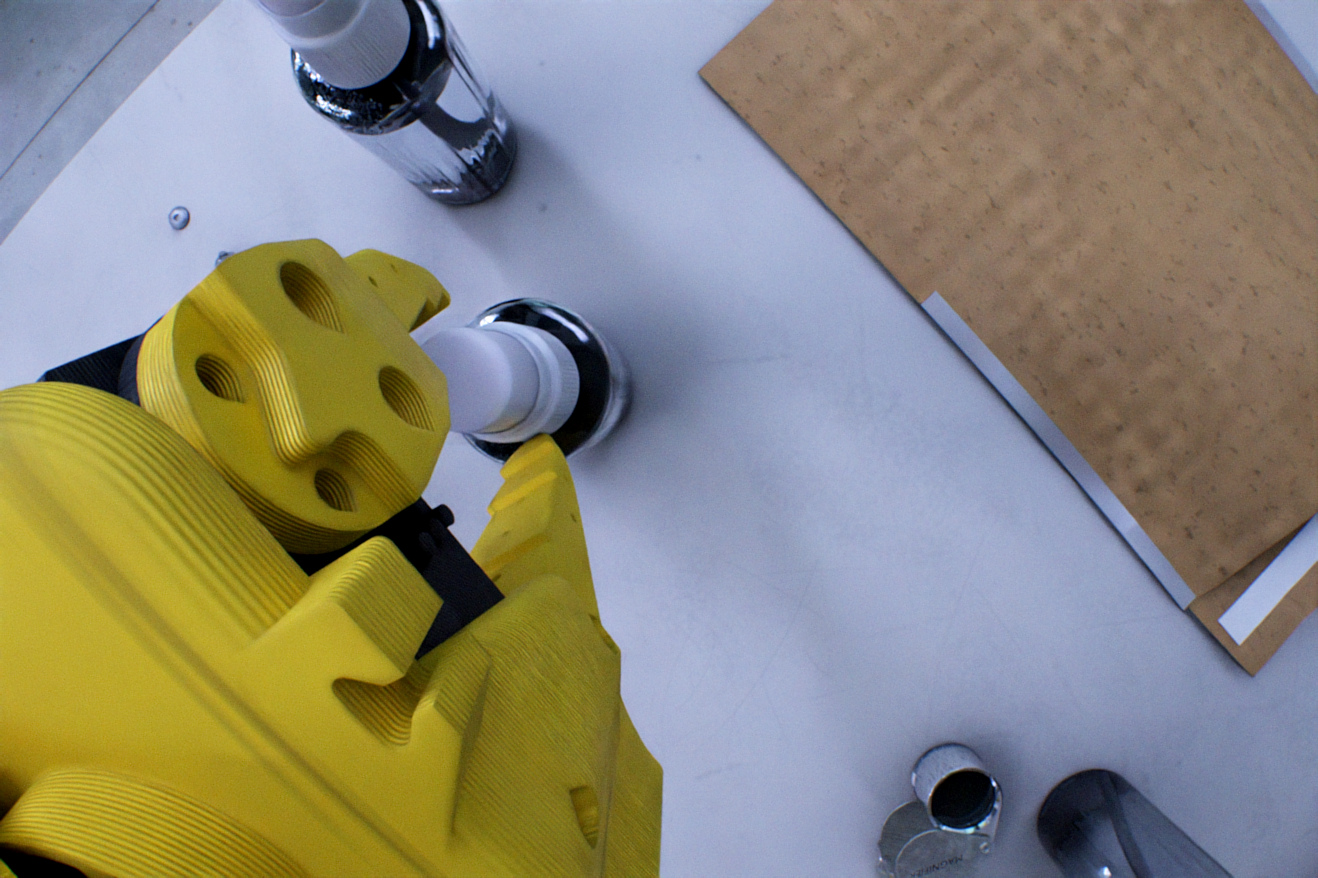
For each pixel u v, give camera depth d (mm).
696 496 218
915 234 205
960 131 201
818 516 216
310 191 218
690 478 218
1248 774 215
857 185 205
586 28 210
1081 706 216
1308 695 212
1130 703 215
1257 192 191
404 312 96
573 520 112
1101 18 197
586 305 216
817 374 213
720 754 223
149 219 221
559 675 52
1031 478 212
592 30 210
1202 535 203
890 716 219
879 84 202
